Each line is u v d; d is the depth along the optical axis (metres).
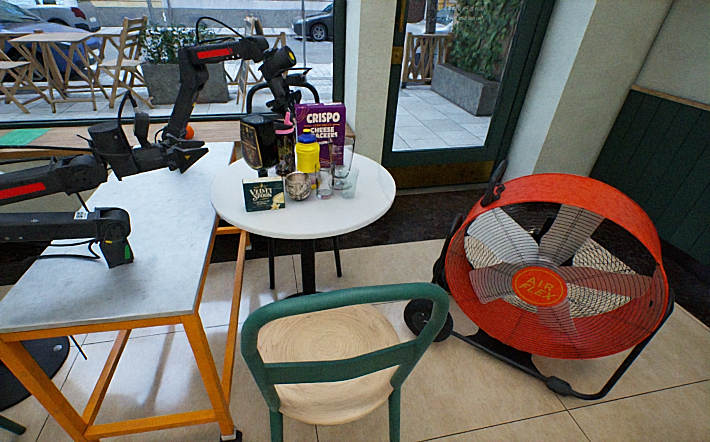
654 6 1.884
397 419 0.899
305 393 0.821
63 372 1.344
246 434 1.175
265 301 1.670
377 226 2.218
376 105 1.890
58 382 1.310
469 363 1.420
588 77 2.047
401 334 1.531
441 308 0.570
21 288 0.799
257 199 0.965
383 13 1.645
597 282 1.186
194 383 1.320
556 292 1.157
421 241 2.098
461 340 1.512
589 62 1.994
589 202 1.024
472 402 1.286
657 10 1.900
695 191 1.859
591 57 1.979
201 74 1.159
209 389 0.935
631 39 1.965
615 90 2.133
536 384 1.351
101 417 1.209
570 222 1.130
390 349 0.673
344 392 0.825
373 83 1.820
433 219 2.301
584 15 1.882
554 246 1.193
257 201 0.969
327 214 0.983
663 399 1.313
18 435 1.156
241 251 1.654
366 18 1.643
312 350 0.920
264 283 1.771
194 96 1.205
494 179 1.120
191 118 2.034
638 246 2.110
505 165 1.196
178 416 1.019
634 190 2.175
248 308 1.632
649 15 1.907
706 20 1.755
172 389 1.299
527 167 2.412
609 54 1.991
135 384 1.311
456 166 2.582
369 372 0.688
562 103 2.111
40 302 0.766
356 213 0.991
